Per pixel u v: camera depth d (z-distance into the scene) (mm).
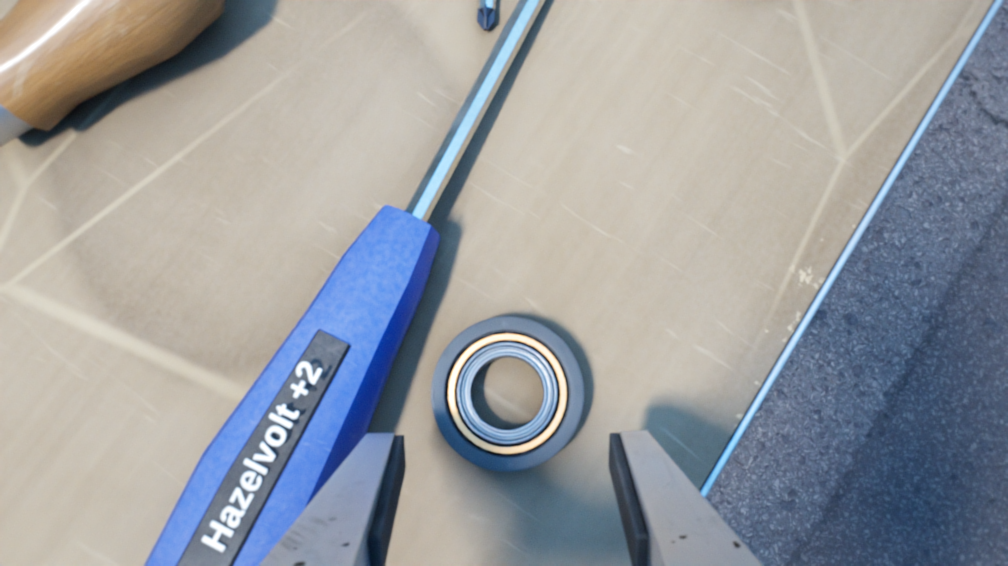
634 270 186
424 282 176
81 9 172
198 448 180
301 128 196
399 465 144
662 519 121
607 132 193
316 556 113
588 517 174
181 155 196
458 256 188
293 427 154
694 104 194
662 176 190
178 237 191
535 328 176
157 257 190
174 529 151
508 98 196
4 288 190
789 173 189
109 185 194
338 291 166
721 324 182
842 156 190
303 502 152
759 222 187
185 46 190
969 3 197
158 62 189
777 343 181
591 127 194
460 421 173
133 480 179
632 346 182
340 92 198
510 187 191
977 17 196
